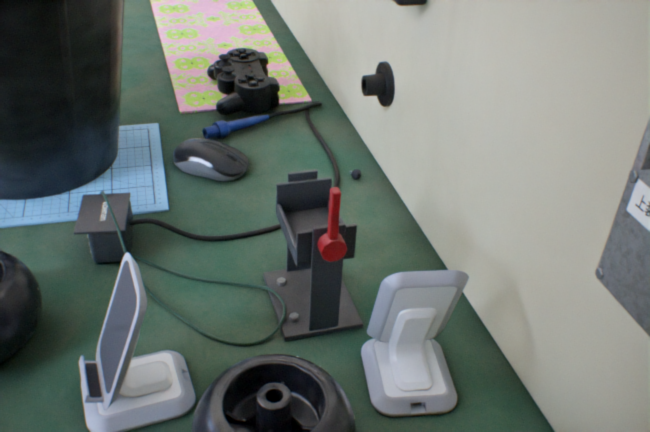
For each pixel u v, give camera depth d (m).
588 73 0.505
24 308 0.627
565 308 0.571
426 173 0.807
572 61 0.520
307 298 0.730
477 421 0.620
